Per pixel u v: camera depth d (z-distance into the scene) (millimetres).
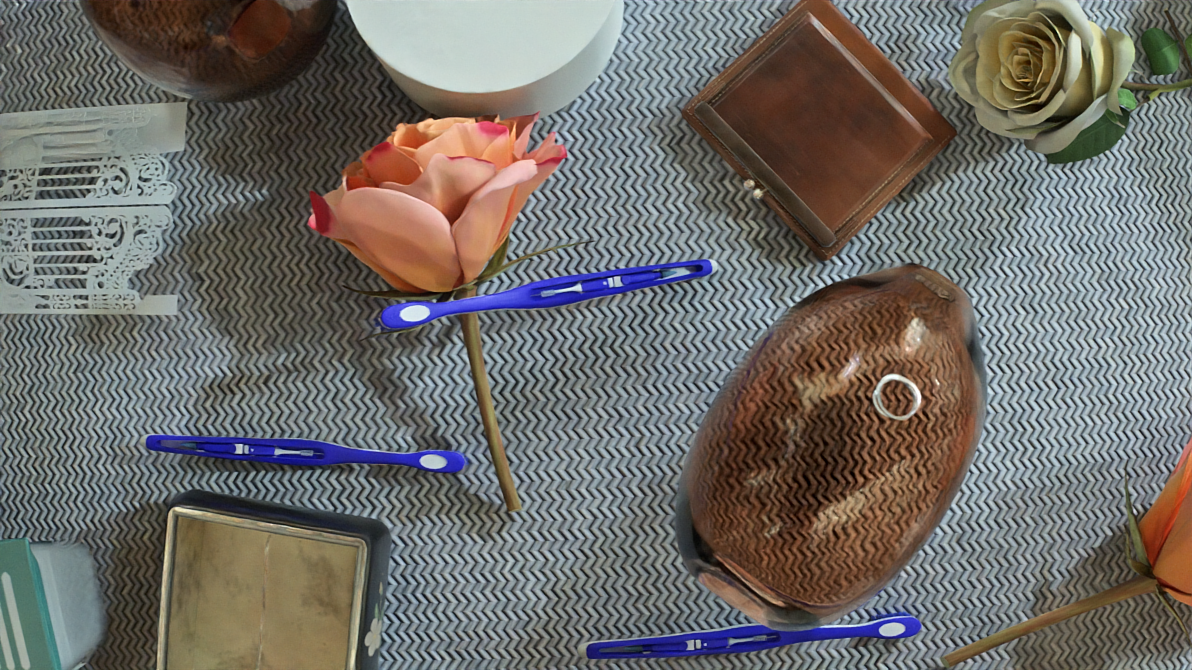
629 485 598
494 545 598
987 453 595
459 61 538
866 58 597
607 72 610
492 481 600
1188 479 544
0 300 609
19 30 620
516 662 594
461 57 538
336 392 603
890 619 575
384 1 541
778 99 592
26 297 608
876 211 593
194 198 611
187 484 603
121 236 610
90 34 618
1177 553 515
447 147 519
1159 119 603
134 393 606
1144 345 596
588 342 602
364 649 554
